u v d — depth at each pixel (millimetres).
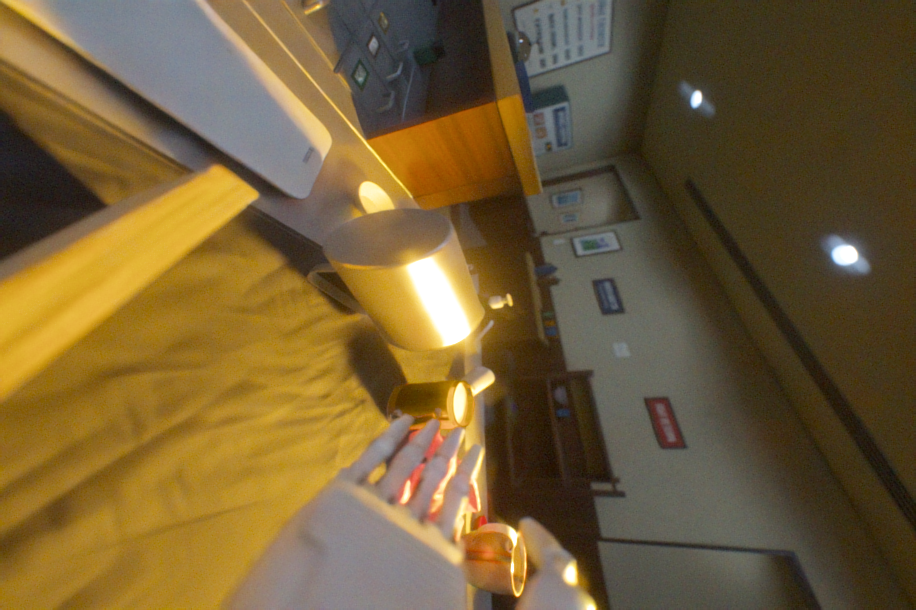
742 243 2146
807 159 1487
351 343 360
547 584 112
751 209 1971
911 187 1098
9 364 84
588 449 2216
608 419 2282
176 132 231
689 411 2163
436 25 1262
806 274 1654
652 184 3387
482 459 676
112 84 201
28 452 141
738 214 2116
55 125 171
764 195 1828
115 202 188
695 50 2170
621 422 2247
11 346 85
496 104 448
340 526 106
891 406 1356
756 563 2508
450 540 154
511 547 441
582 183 4261
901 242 1170
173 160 224
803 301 1718
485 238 5135
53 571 140
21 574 132
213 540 197
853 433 1586
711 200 2412
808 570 1631
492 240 5115
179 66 227
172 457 187
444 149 518
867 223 1278
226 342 231
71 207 170
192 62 237
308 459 274
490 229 4796
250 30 321
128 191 196
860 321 1409
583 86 2958
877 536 1589
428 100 877
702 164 2421
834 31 1233
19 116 160
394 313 281
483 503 628
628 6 2372
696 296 2584
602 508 2015
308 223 339
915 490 1337
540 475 2215
